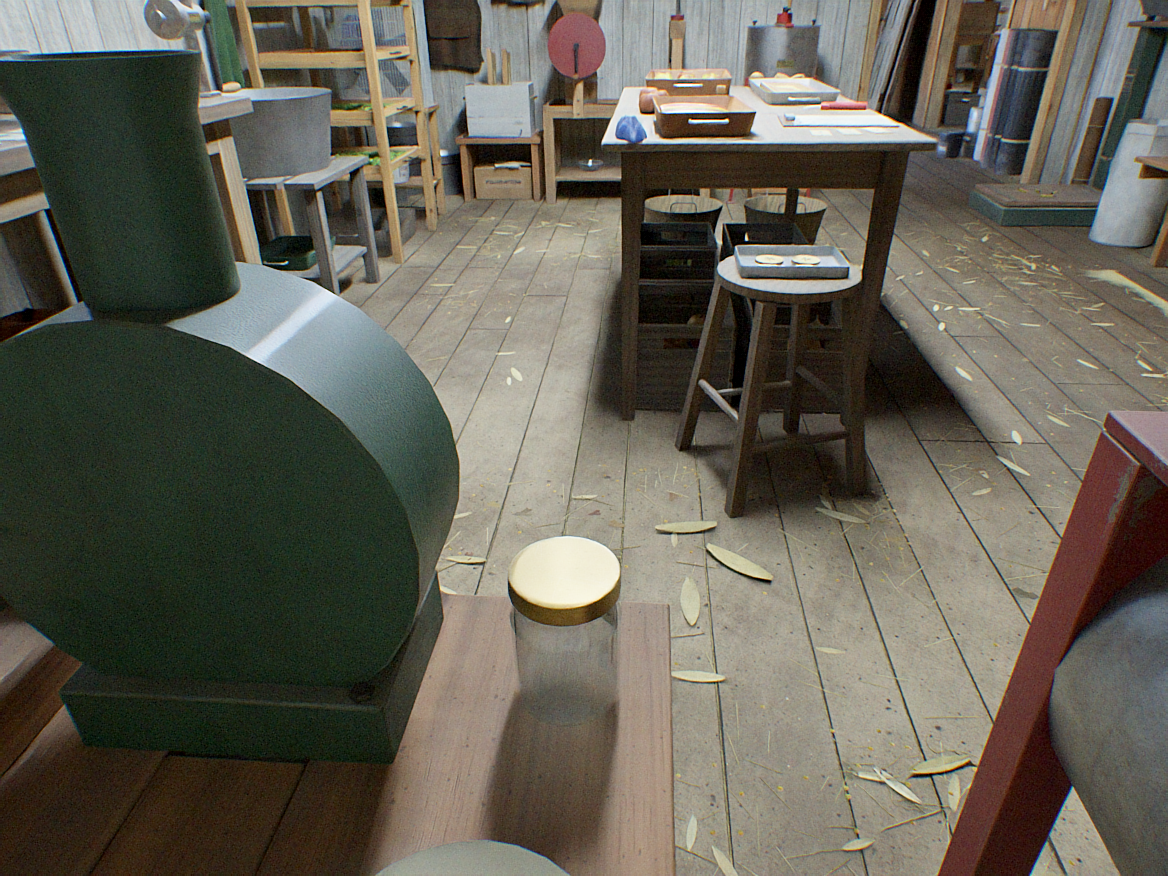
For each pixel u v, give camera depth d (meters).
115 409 0.368
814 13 4.715
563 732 0.482
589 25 4.325
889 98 7.806
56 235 2.306
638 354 2.259
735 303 3.025
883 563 1.689
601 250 3.930
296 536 0.398
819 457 2.090
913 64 8.020
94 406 0.368
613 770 0.458
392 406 0.408
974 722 1.311
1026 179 5.123
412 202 5.000
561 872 0.383
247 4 3.263
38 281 2.335
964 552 1.720
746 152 1.899
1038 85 5.173
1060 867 1.094
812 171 1.909
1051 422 2.243
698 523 1.819
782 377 2.263
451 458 0.467
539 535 1.798
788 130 1.976
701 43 4.847
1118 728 0.545
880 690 1.377
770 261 1.780
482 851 0.396
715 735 1.296
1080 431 2.193
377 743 0.453
